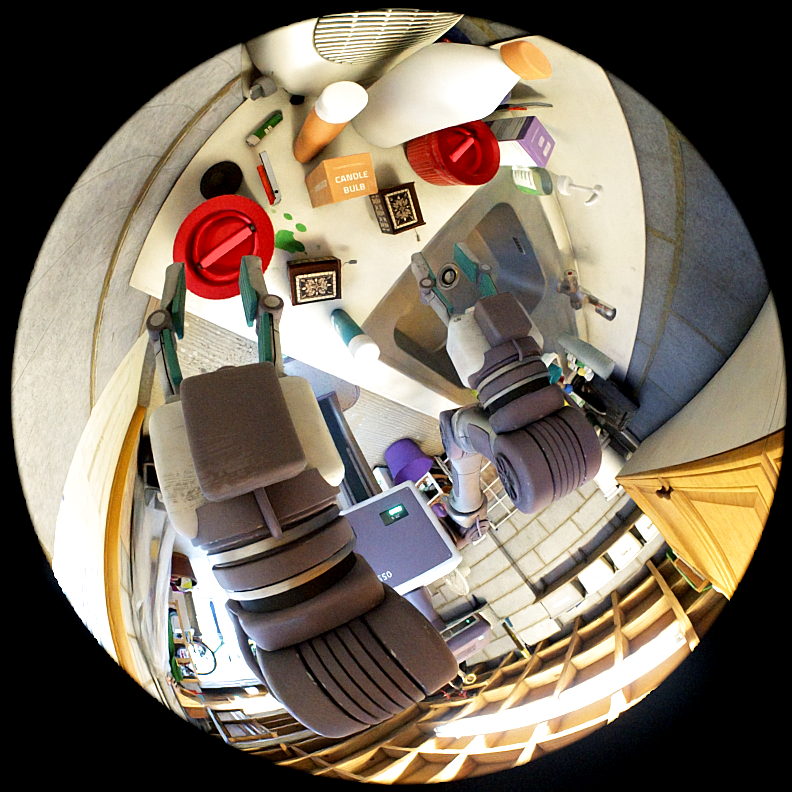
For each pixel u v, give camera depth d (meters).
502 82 0.061
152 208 0.126
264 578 0.056
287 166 0.197
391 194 0.246
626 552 1.127
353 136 0.200
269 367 0.071
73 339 0.082
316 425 0.094
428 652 0.060
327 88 0.077
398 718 0.905
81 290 0.072
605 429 1.763
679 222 0.154
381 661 0.055
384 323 0.408
